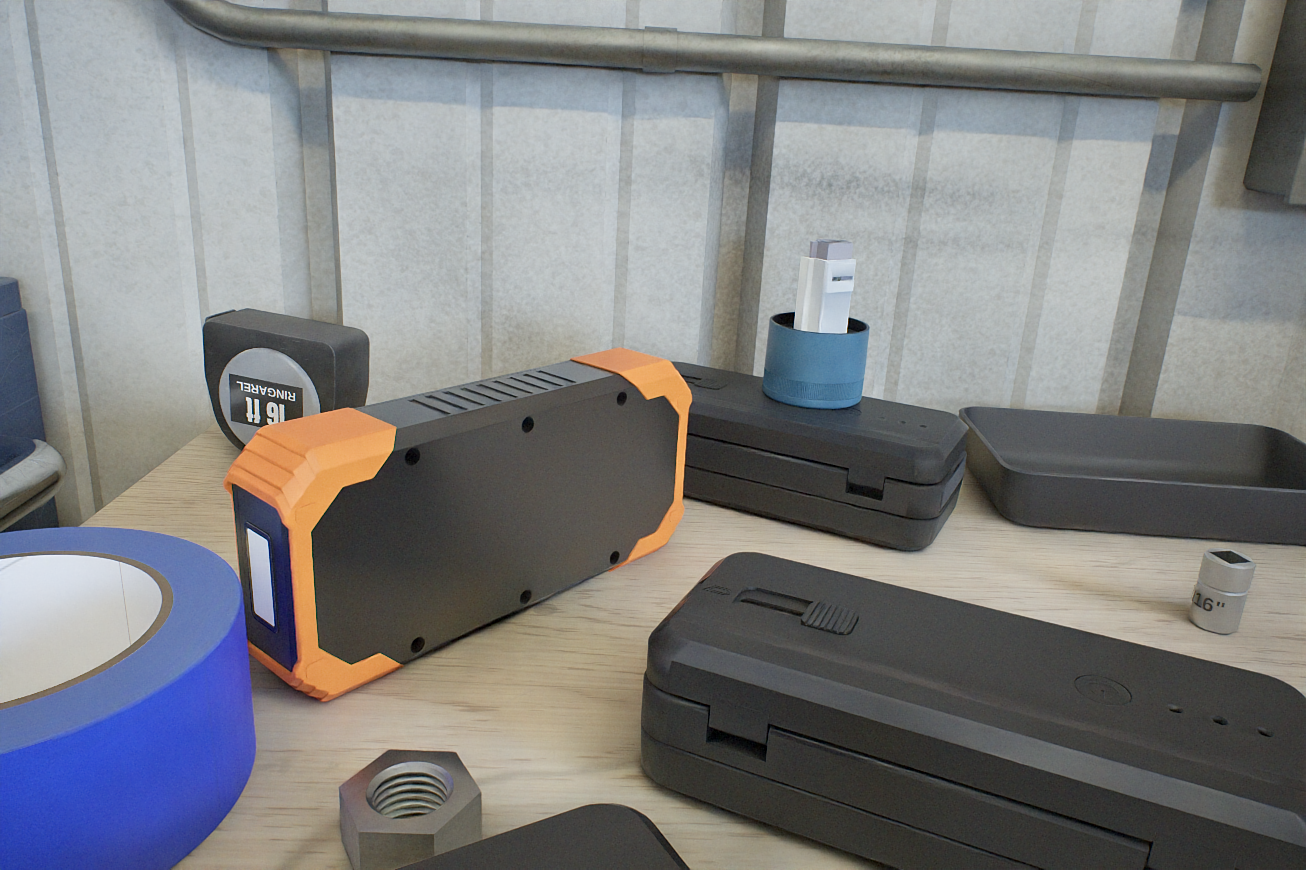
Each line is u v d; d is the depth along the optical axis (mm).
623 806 194
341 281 536
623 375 363
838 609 269
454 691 307
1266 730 228
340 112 508
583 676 319
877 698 232
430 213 525
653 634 260
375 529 291
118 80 503
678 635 253
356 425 292
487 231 529
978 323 544
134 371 553
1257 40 497
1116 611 380
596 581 381
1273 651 357
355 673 298
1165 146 532
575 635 342
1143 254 551
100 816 214
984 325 545
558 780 270
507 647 333
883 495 413
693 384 478
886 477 412
